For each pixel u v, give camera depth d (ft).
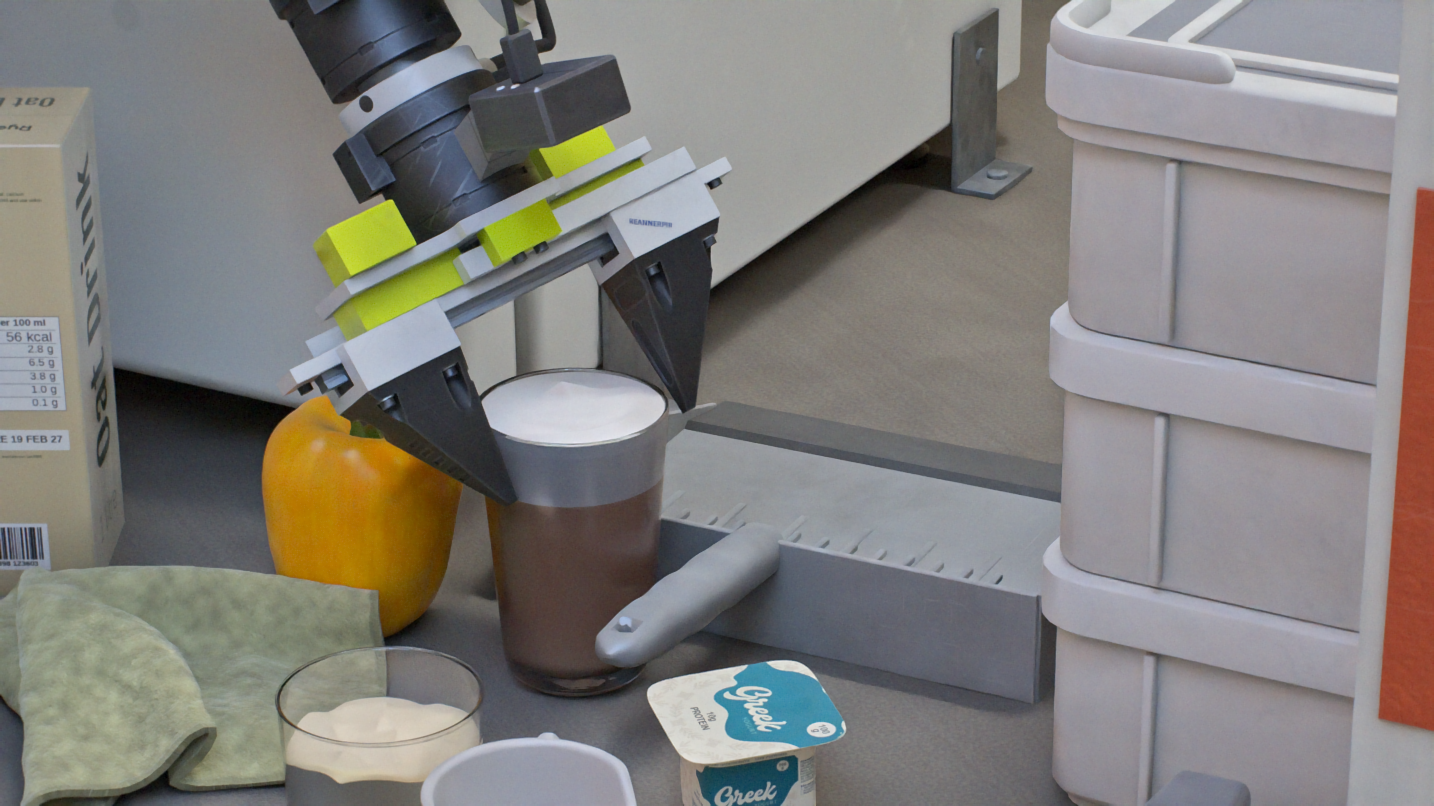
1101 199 4.232
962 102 6.504
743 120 5.804
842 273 6.212
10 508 5.064
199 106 5.233
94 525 5.090
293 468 4.869
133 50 5.253
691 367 4.800
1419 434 2.093
